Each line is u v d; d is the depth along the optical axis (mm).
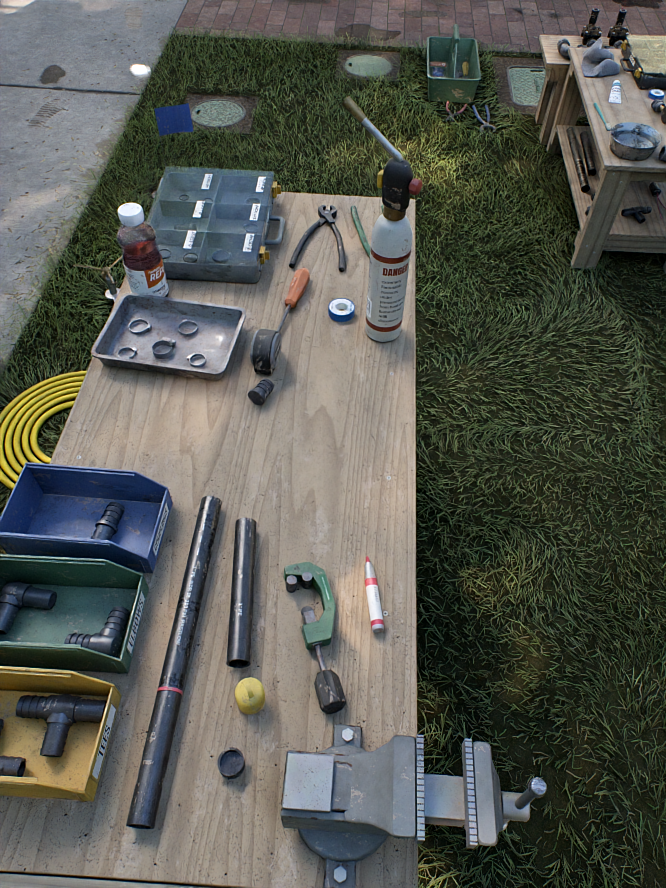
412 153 3149
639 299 2570
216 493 1113
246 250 1406
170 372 1262
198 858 802
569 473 2057
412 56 3785
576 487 2038
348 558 1045
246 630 941
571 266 2652
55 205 2861
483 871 1438
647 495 2026
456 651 1722
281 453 1166
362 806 751
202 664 940
